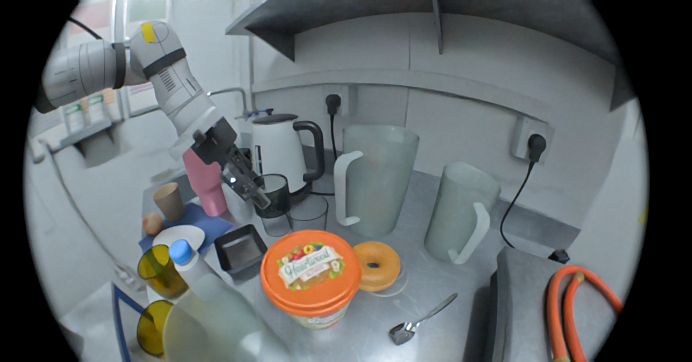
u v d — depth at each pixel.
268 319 0.196
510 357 0.059
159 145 0.553
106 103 0.260
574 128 0.137
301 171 0.462
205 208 0.375
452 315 0.184
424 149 0.410
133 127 0.412
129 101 0.354
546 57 0.129
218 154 0.220
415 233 0.360
